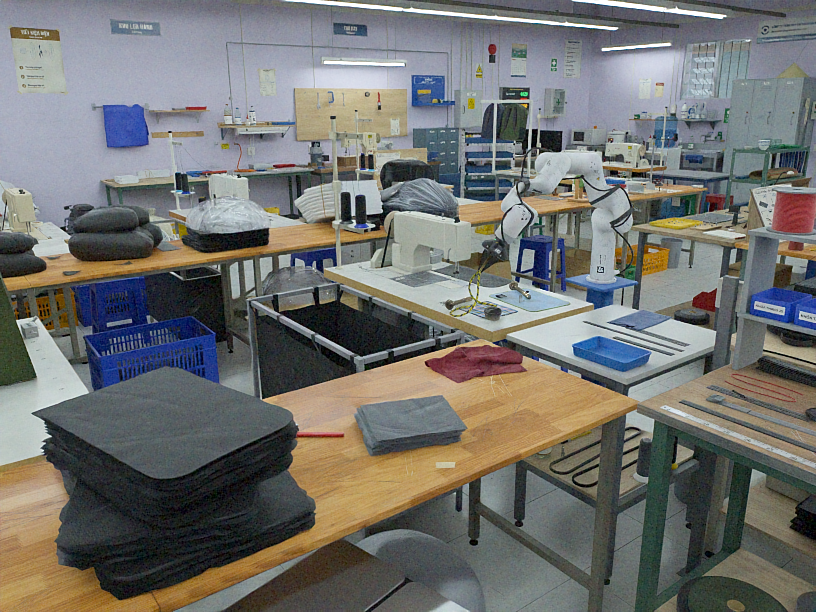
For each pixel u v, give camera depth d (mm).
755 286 1858
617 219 2692
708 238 3735
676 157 8536
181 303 4238
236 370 4044
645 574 1823
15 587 1126
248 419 1265
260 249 3735
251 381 3881
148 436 1202
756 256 1822
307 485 1420
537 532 2499
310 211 4562
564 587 2215
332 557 1415
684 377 3890
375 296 2875
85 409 1314
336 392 1877
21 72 6458
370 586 1329
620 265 5816
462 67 9590
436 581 1801
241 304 5091
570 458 2425
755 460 1474
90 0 6666
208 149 7695
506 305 2669
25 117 6561
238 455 1162
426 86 9288
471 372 1989
